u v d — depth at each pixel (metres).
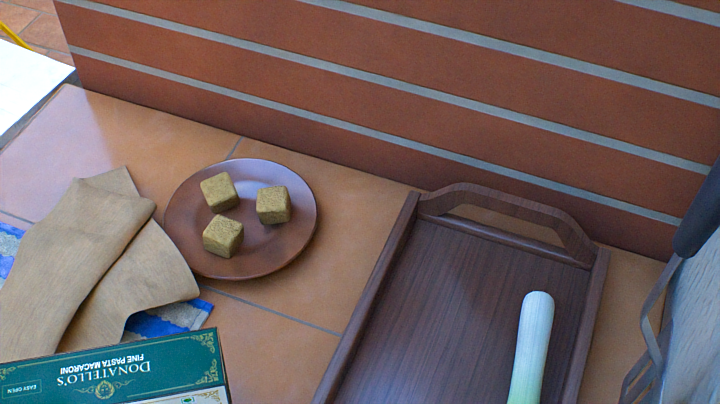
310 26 0.575
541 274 0.599
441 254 0.611
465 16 0.515
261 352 0.559
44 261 0.573
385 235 0.631
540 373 0.512
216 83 0.667
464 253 0.612
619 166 0.560
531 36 0.506
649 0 0.453
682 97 0.494
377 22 0.548
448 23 0.524
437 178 0.649
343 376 0.534
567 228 0.574
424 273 0.599
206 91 0.681
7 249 0.612
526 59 0.522
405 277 0.596
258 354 0.558
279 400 0.534
